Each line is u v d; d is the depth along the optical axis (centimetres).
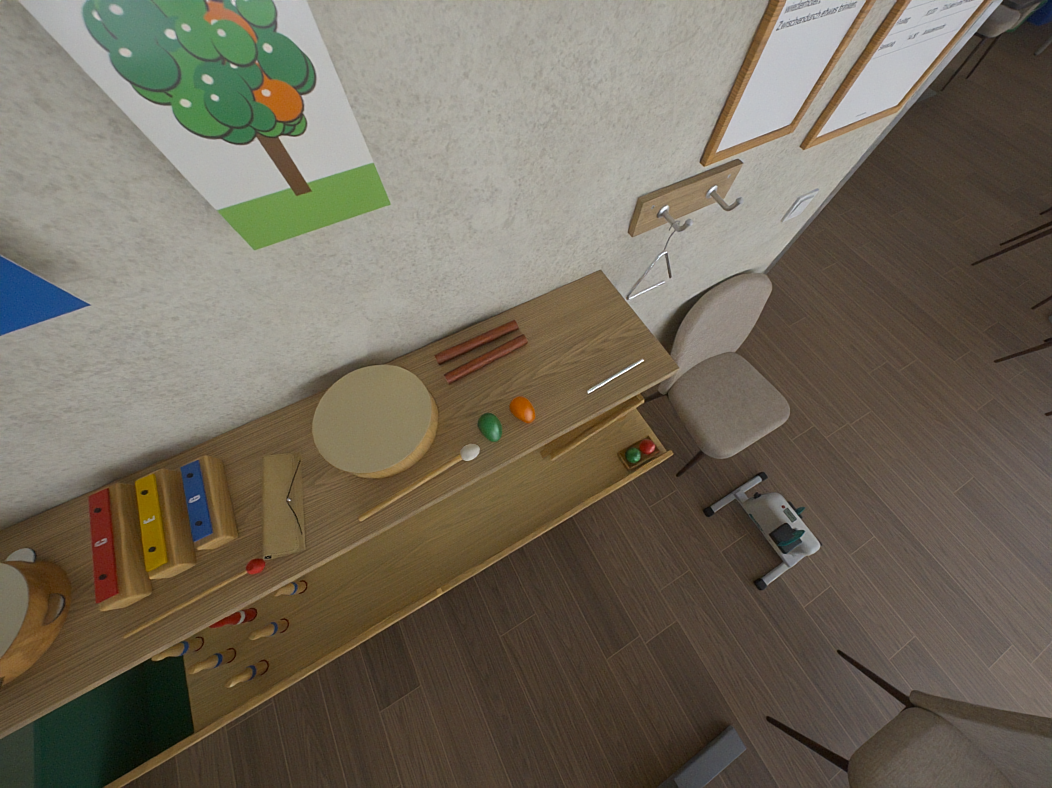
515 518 103.4
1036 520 177.9
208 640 89.8
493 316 73.6
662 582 162.4
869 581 164.8
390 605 93.9
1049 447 193.7
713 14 44.4
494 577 161.5
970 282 239.7
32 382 40.1
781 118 66.5
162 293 39.2
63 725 73.1
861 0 53.1
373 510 56.7
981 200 273.4
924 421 197.9
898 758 103.8
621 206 65.6
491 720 141.2
